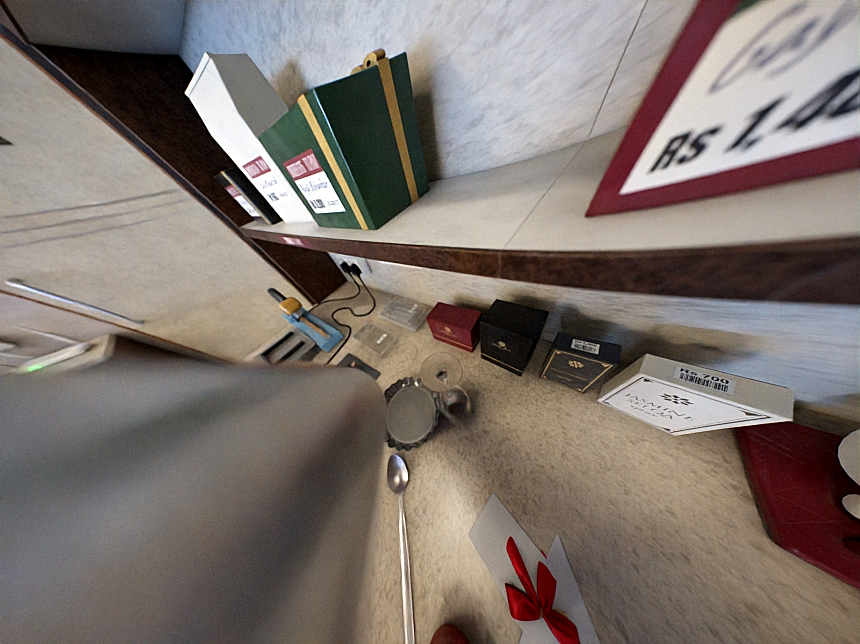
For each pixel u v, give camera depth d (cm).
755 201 10.1
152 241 132.1
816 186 9.8
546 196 16.9
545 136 22.8
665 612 24.0
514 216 16.5
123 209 124.5
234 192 51.2
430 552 29.4
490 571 27.0
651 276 10.3
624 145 10.8
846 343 24.8
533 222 15.0
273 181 38.5
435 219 21.8
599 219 12.7
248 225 61.9
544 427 34.2
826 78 8.8
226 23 39.4
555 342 31.4
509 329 32.3
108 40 46.6
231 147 38.4
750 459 27.7
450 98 25.4
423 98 27.0
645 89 18.9
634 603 24.4
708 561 25.1
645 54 18.3
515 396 38.6
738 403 22.9
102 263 126.6
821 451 27.4
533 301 38.7
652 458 29.6
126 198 124.1
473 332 42.9
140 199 126.1
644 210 11.9
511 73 21.7
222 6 38.0
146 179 125.5
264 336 187.0
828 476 26.4
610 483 28.9
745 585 24.3
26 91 108.8
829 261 8.3
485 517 29.6
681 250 9.5
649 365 26.3
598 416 33.4
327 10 28.5
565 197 15.8
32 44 45.8
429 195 28.6
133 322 135.9
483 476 32.4
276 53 36.6
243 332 175.0
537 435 33.8
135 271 132.6
